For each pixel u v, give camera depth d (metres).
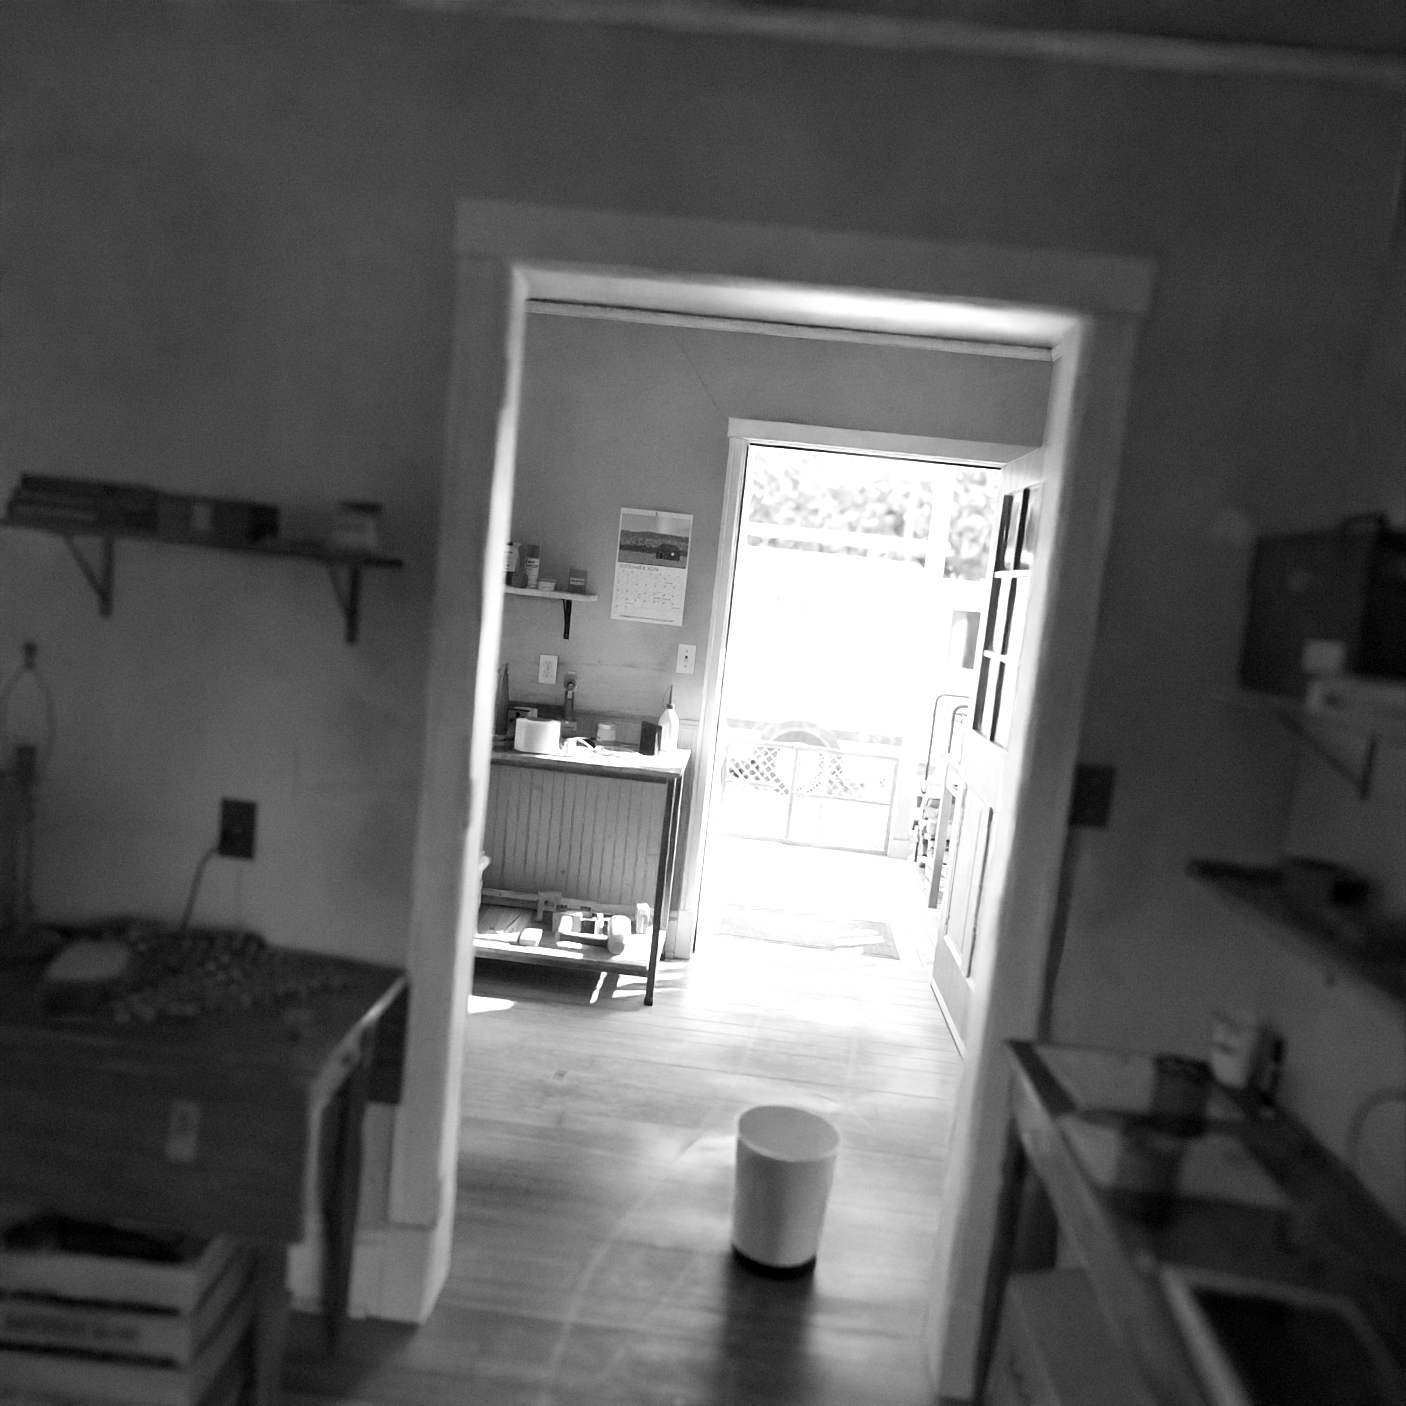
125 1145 1.556
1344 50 1.749
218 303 1.910
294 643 1.972
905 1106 3.184
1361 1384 1.106
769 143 1.824
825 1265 2.394
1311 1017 1.753
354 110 1.859
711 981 4.011
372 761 1.988
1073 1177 1.501
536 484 4.070
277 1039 1.627
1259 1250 1.350
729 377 3.983
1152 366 1.828
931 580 6.037
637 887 4.222
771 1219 2.301
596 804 4.194
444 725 1.954
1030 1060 1.850
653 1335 2.118
